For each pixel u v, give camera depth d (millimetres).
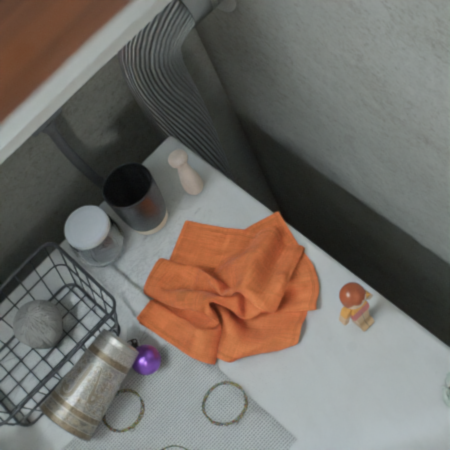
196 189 1539
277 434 1347
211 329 1409
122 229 1564
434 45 1192
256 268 1418
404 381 1337
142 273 1518
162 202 1509
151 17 1267
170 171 1592
